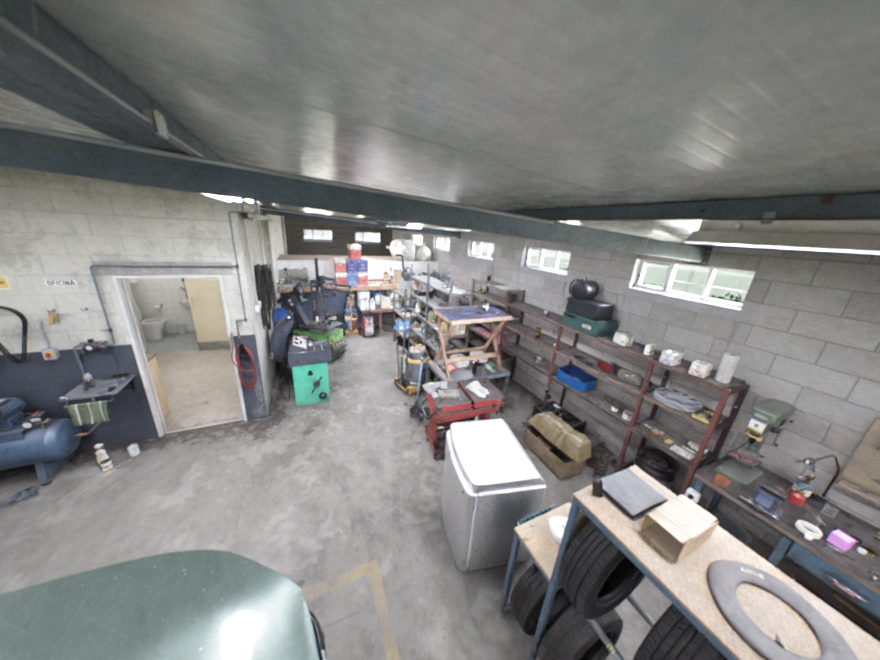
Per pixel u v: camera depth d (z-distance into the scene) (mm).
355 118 843
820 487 2290
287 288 6429
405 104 709
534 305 5001
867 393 2063
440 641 2000
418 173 1451
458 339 7269
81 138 974
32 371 2998
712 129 629
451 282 4335
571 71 499
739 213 1115
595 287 3730
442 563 2469
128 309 3206
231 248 3369
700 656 1060
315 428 3995
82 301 2989
